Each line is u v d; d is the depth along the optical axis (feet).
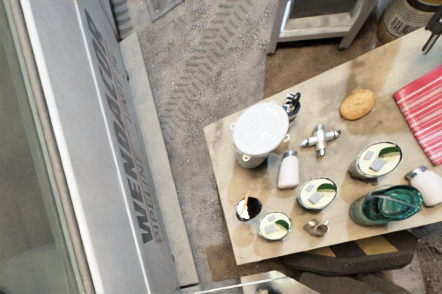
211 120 5.171
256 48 4.717
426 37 2.134
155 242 3.247
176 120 5.444
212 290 1.160
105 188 2.103
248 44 4.759
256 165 2.661
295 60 4.508
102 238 1.832
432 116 2.153
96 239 1.741
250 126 2.156
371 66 2.290
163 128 5.574
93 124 2.182
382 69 2.264
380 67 2.267
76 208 1.648
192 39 5.130
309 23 4.007
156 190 4.512
